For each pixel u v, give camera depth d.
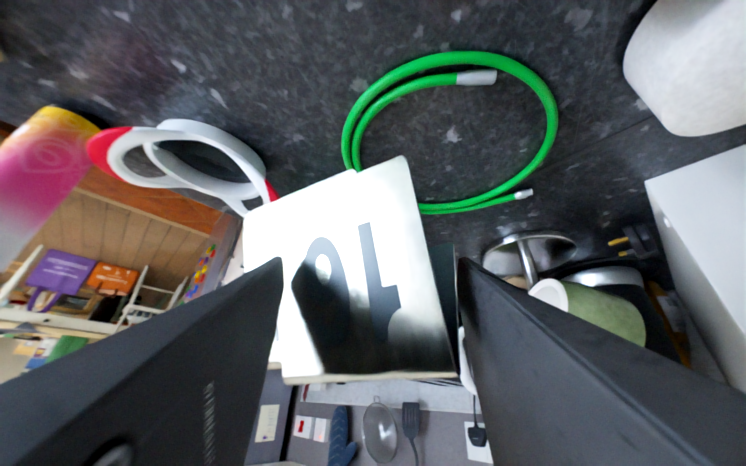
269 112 0.270
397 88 0.237
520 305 0.060
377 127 0.280
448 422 0.866
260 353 0.076
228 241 1.530
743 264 0.249
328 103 0.259
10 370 3.675
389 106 0.260
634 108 0.251
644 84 0.192
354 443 1.046
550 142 0.276
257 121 0.280
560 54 0.215
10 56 0.234
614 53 0.213
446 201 0.378
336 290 0.088
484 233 0.444
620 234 0.430
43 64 0.239
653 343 0.435
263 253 0.110
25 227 0.229
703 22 0.153
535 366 0.053
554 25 0.199
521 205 0.378
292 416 1.478
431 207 0.377
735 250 0.256
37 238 2.487
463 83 0.227
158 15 0.204
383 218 0.084
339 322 0.086
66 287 2.643
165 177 0.315
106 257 2.786
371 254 0.084
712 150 0.287
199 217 2.077
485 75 0.221
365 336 0.081
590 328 0.051
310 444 1.289
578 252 0.484
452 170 0.327
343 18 0.201
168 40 0.219
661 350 0.429
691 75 0.163
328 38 0.213
